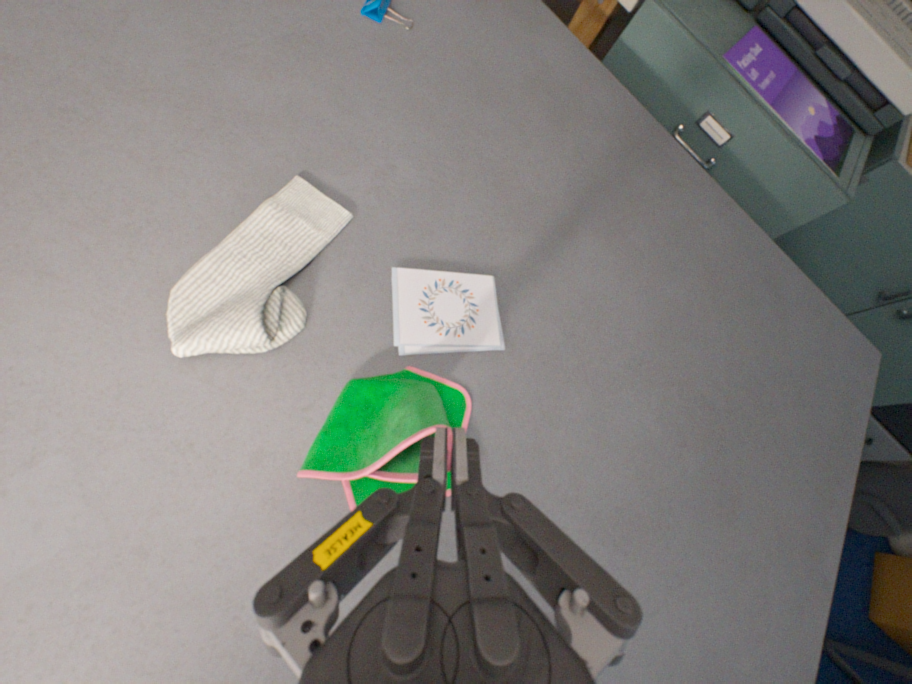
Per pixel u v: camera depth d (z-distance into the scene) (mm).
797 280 602
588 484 374
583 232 477
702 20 695
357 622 112
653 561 372
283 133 381
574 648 115
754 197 757
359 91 428
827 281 1019
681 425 435
